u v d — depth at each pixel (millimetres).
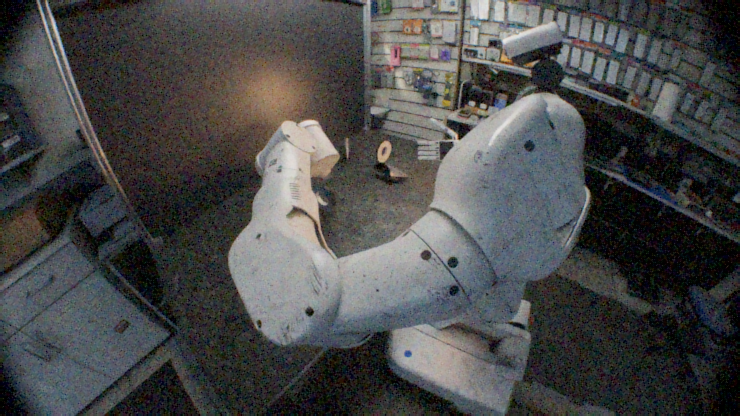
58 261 384
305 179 316
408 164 1058
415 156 1131
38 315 301
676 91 454
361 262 174
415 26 1395
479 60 1120
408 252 162
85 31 216
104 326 568
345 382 909
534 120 146
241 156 839
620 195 1107
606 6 590
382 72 1829
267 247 191
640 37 548
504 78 1337
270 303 159
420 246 161
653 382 518
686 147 591
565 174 160
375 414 782
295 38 784
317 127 445
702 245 657
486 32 1202
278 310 154
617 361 713
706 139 399
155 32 374
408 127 1996
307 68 910
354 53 1089
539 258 146
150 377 736
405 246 168
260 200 270
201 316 445
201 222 734
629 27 569
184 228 705
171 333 976
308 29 807
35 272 302
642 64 624
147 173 538
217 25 517
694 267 733
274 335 146
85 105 299
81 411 418
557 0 775
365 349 1051
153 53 403
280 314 151
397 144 1260
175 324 922
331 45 948
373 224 726
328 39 916
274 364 380
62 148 478
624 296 1041
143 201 551
